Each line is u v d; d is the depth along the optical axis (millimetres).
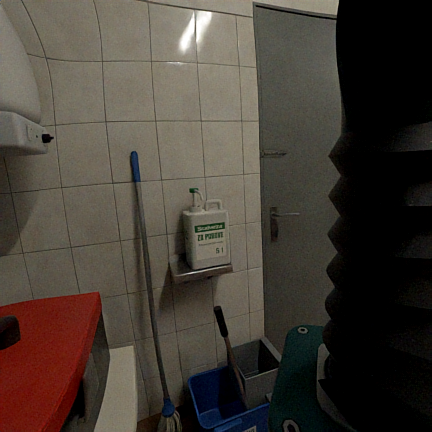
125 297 1107
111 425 376
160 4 972
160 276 1145
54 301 456
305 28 1197
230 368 1168
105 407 402
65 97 916
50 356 310
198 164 1125
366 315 61
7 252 926
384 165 52
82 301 458
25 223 933
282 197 1293
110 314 1095
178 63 1034
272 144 1230
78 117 944
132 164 1013
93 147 979
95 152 984
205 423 1180
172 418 1052
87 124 959
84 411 296
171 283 1168
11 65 602
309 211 1360
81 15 894
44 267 979
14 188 903
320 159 1334
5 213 905
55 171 946
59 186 959
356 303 62
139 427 1195
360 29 53
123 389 432
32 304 445
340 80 60
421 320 56
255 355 1251
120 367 489
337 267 69
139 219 1023
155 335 1041
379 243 55
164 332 1191
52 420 249
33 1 861
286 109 1226
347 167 61
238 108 1147
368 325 60
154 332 1040
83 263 1029
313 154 1315
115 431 369
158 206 1095
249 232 1260
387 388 58
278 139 1236
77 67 912
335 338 71
